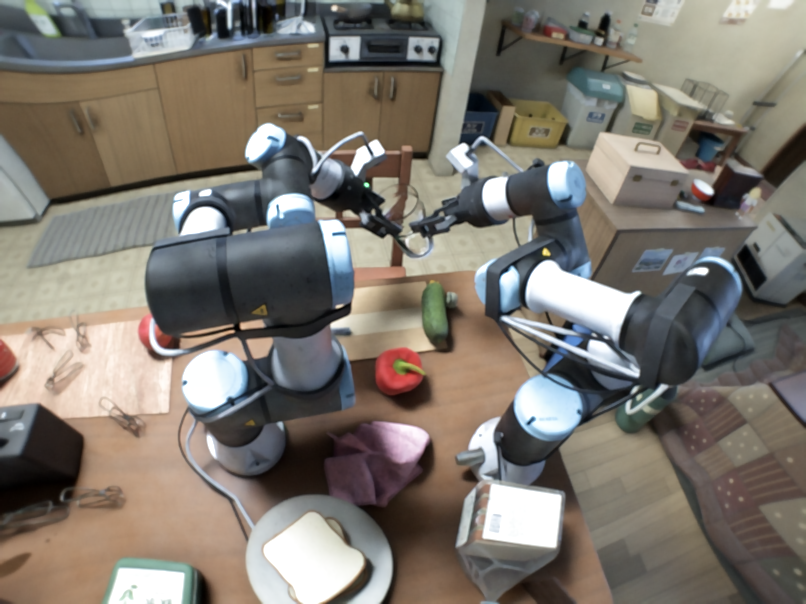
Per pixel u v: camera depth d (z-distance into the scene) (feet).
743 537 3.818
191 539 1.702
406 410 2.325
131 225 6.296
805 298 6.778
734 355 5.742
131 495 1.777
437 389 2.428
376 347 2.557
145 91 5.474
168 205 6.678
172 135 6.260
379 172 3.567
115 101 5.408
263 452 1.919
